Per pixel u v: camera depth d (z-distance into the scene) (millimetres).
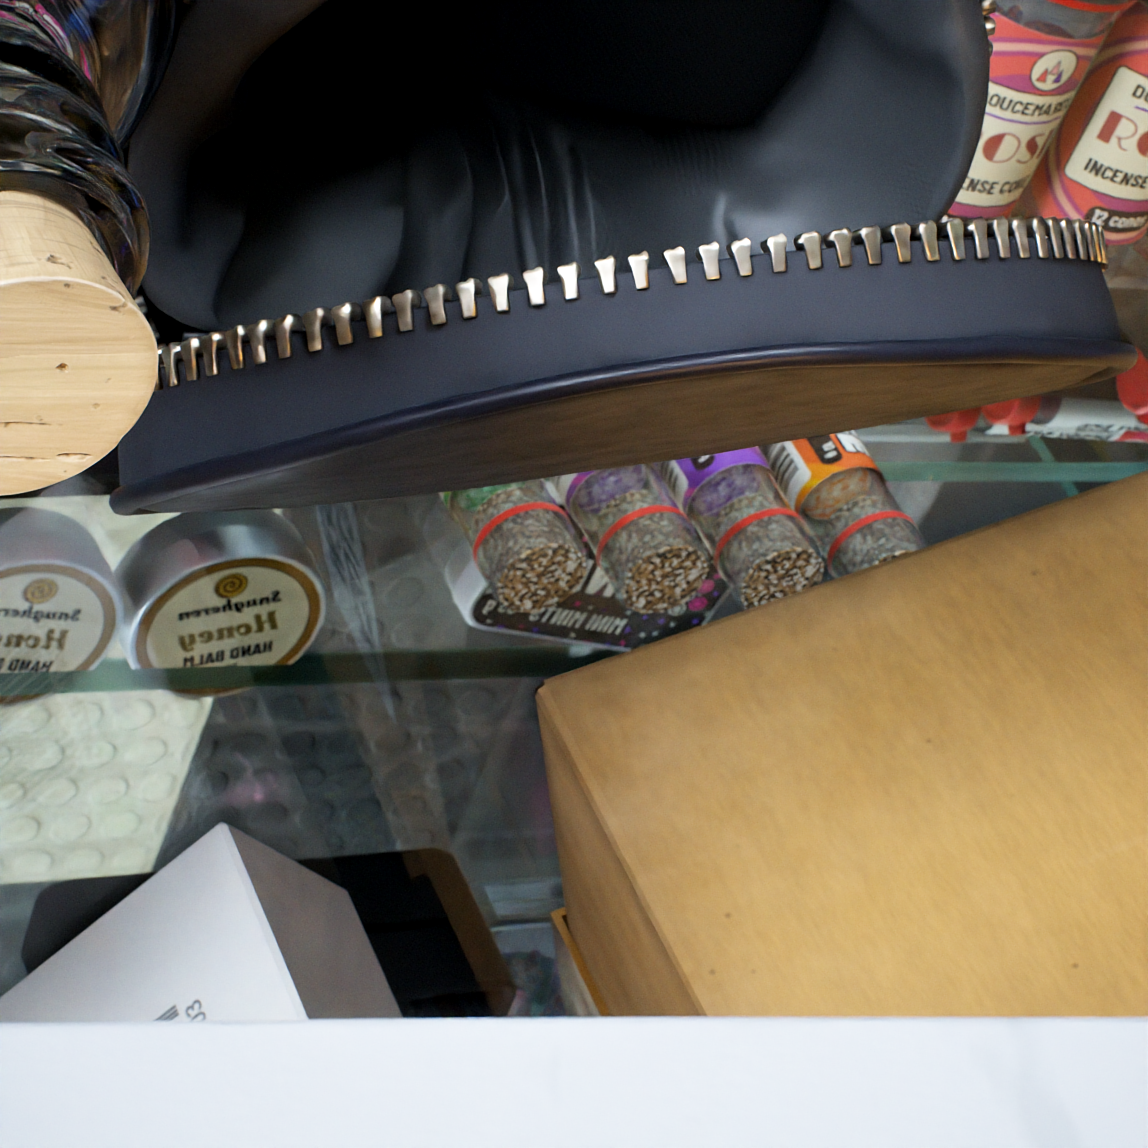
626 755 357
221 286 282
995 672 361
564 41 297
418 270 292
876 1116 82
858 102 303
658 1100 83
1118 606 366
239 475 249
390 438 242
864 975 335
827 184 305
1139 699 357
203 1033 86
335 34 287
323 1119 82
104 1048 86
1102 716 356
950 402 271
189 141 267
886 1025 86
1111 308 265
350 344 244
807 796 351
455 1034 86
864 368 244
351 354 244
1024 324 250
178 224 273
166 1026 87
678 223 305
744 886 344
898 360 241
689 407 253
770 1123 82
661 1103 83
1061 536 373
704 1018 87
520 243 296
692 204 306
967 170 294
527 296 239
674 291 238
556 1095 83
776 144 309
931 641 364
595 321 238
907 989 334
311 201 288
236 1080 84
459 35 292
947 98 291
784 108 310
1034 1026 86
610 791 354
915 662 363
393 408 242
